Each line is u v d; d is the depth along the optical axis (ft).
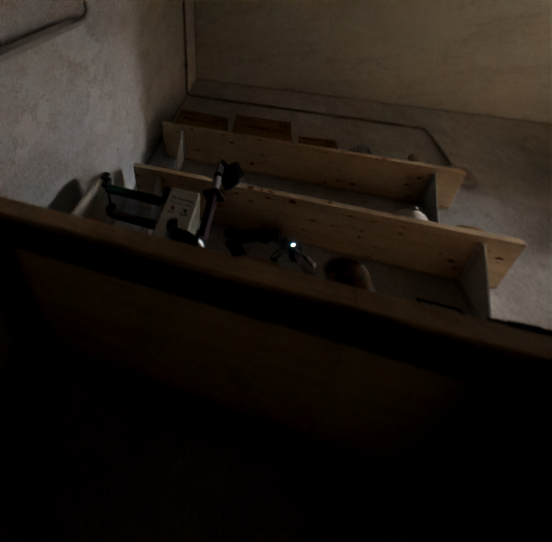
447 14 5.884
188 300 1.804
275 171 4.774
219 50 7.440
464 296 3.270
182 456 2.256
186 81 6.961
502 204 4.386
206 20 7.188
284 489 2.128
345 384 1.767
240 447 2.299
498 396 1.468
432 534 1.739
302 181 4.724
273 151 4.616
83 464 2.218
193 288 1.580
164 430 2.373
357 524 2.005
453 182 4.085
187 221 2.592
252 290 1.574
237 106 6.751
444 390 1.555
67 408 2.476
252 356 1.899
